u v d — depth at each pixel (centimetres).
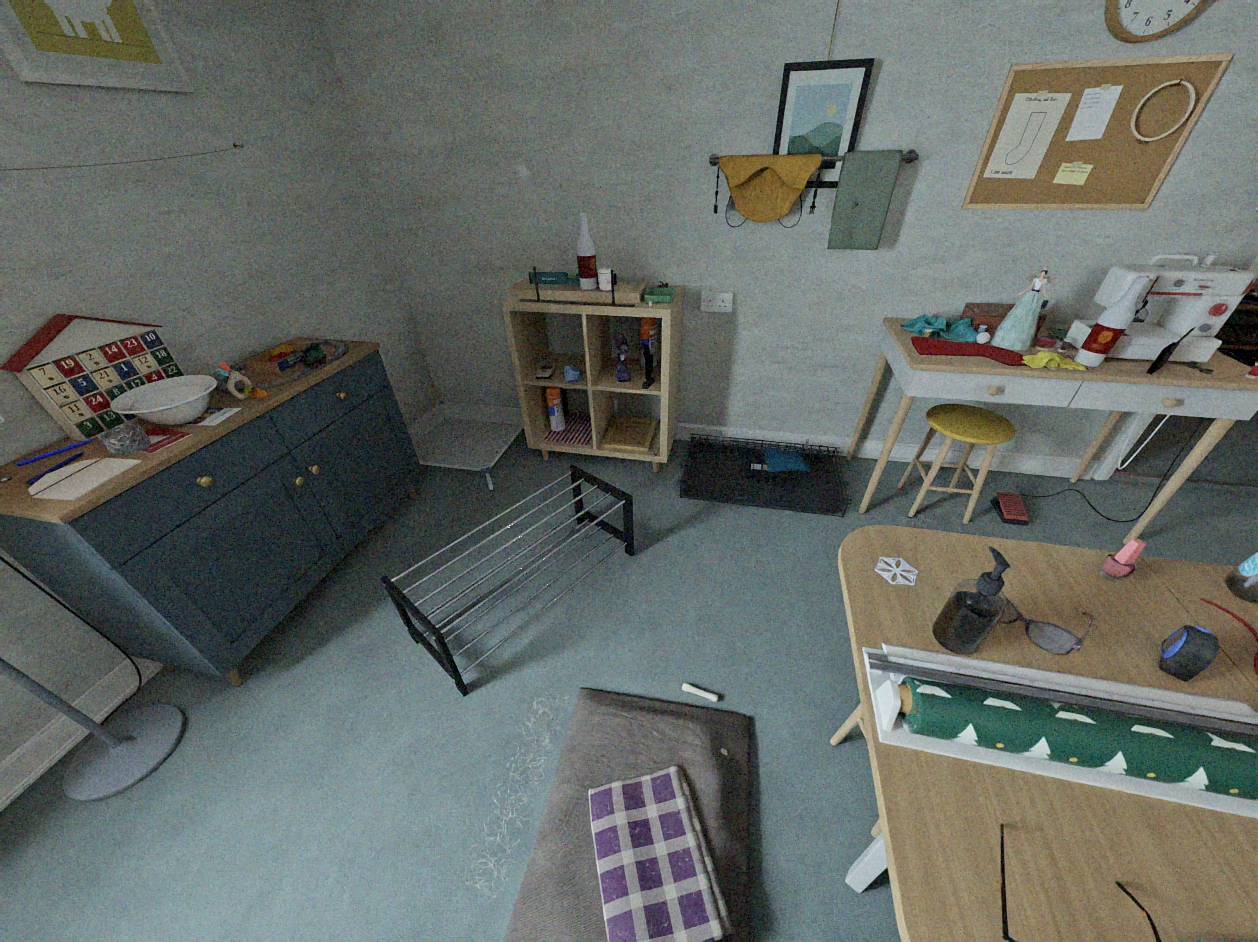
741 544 201.2
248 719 144.8
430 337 269.8
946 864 53.9
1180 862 53.5
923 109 168.0
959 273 195.0
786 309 218.3
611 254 220.9
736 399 250.8
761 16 163.1
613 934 97.4
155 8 137.9
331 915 107.6
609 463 253.2
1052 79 156.3
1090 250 181.2
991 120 165.9
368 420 188.3
